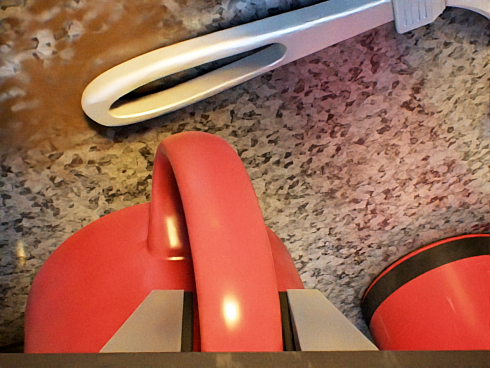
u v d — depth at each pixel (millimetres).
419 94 309
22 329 367
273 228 356
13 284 337
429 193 367
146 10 243
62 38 243
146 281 180
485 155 354
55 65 250
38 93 257
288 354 102
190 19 251
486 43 296
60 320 185
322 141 316
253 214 140
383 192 356
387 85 300
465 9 279
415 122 322
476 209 389
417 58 293
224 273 132
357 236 380
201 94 263
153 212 188
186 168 149
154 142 291
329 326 143
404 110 314
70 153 284
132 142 288
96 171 295
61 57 248
